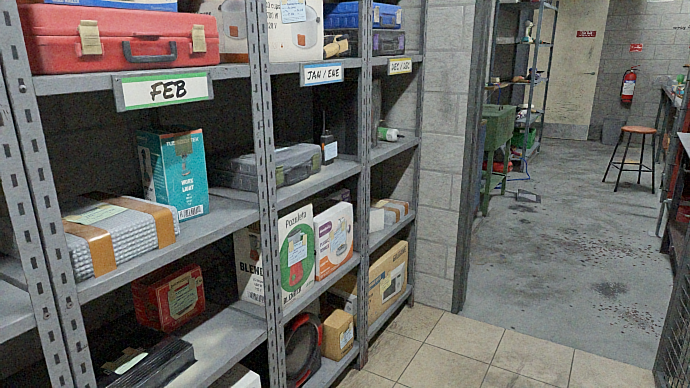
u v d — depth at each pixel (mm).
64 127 1277
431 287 2580
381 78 2392
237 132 1866
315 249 1687
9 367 1251
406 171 2463
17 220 765
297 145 1666
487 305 2627
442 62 2207
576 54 6750
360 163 1816
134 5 960
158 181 1185
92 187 1373
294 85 2144
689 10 6122
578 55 6741
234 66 1140
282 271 1489
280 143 1700
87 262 915
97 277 935
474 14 2075
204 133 1717
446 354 2215
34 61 817
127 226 992
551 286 2829
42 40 799
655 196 4472
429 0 2160
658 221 3533
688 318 1962
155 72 942
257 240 1485
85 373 915
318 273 1711
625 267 3064
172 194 1180
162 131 1168
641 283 2860
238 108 1850
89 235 924
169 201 1178
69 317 869
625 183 4889
